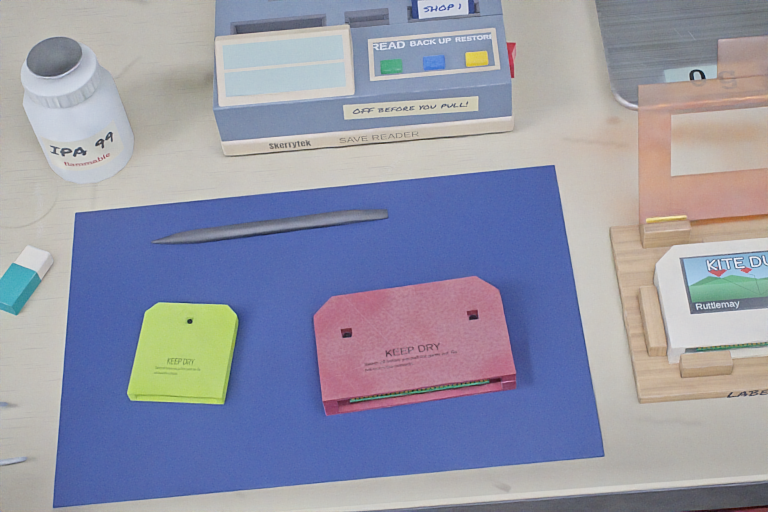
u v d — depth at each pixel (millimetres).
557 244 880
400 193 912
